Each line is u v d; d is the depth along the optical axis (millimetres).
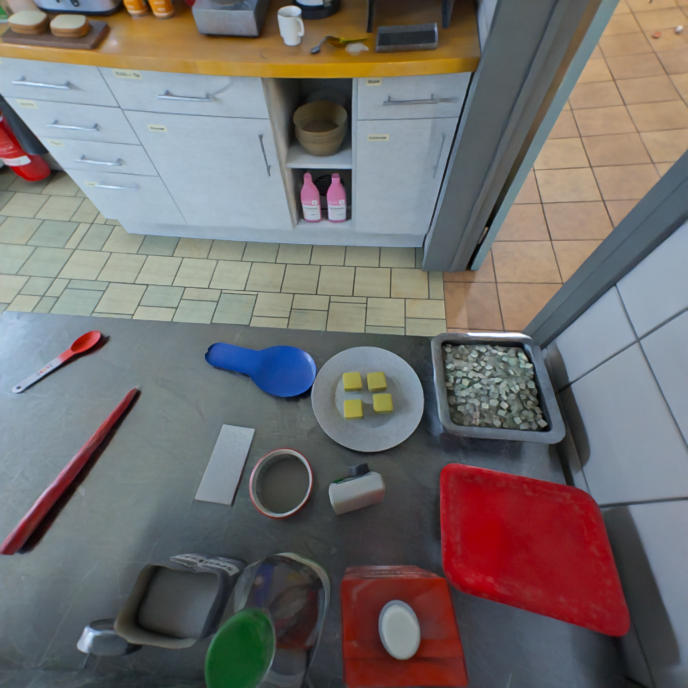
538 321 605
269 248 2042
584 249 1904
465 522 407
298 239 2026
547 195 2131
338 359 606
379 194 1648
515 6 1021
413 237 1934
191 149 1567
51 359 652
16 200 2305
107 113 1493
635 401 413
